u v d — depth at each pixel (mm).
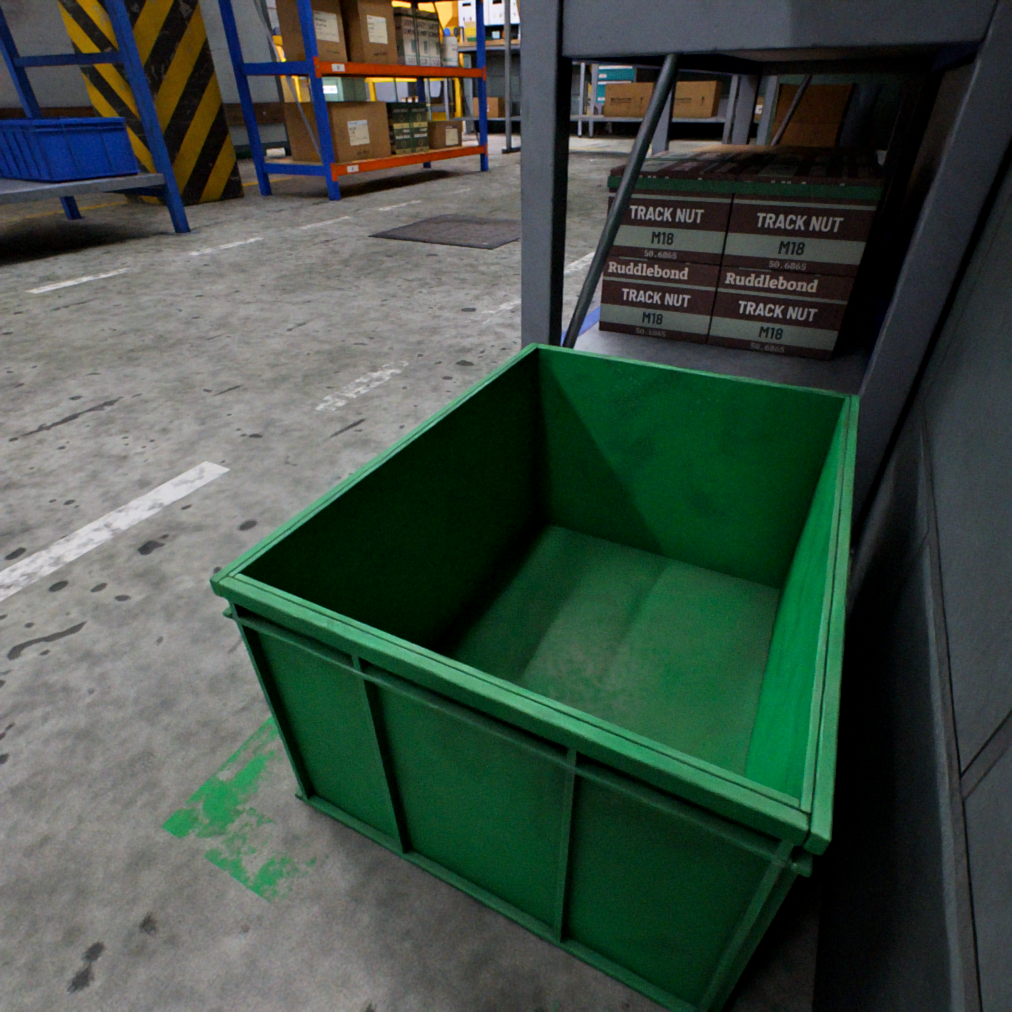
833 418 501
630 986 337
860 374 706
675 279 766
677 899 279
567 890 326
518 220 2405
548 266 673
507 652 544
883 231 1418
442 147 3605
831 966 325
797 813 208
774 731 339
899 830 284
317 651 302
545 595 606
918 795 273
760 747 388
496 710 252
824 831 203
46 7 3416
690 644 550
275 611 297
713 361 744
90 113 3709
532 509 699
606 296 815
